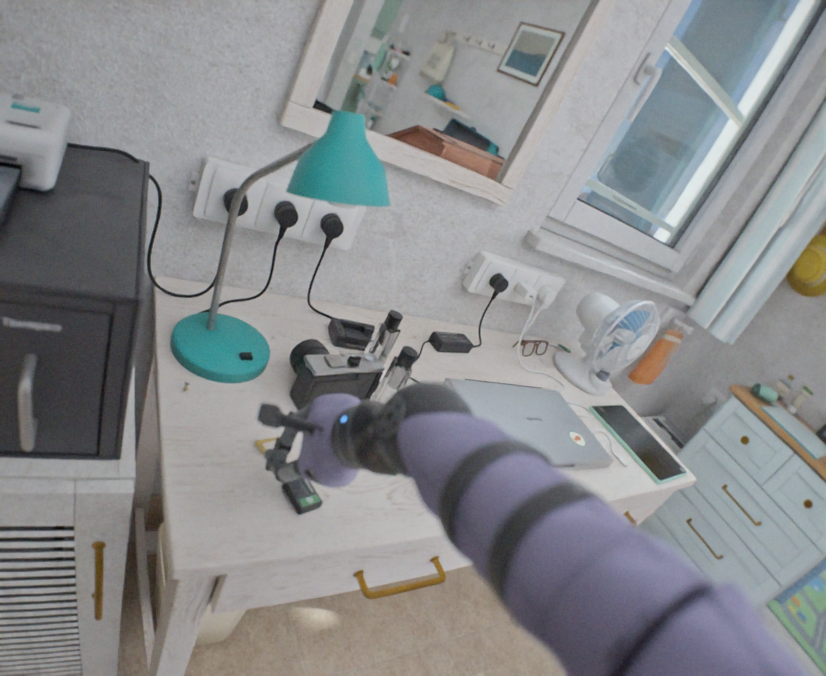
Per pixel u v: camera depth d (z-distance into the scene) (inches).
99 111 24.05
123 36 22.29
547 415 37.63
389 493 24.99
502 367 43.37
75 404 16.71
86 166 21.18
